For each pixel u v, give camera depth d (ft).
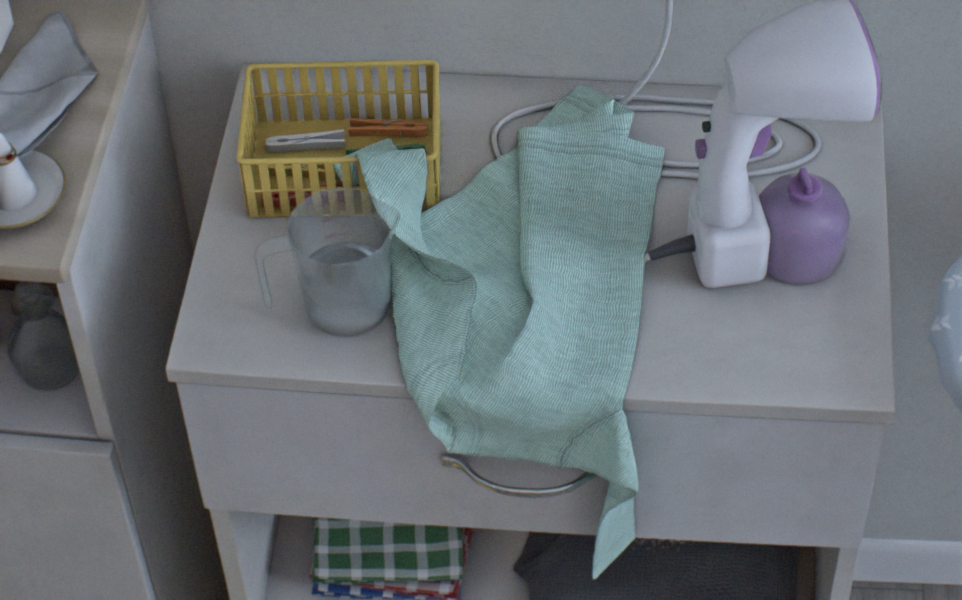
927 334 7.543
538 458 6.012
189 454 7.563
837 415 5.828
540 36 6.676
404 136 6.577
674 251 6.115
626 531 6.237
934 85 6.688
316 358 5.955
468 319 5.942
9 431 6.508
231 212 6.364
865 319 6.039
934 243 7.203
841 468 6.012
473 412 5.875
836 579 6.530
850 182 6.432
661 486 6.137
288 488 6.301
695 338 5.998
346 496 6.304
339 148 6.544
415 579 7.104
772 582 7.046
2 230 5.917
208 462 6.242
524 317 5.972
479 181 6.412
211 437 6.150
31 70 6.366
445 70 6.813
